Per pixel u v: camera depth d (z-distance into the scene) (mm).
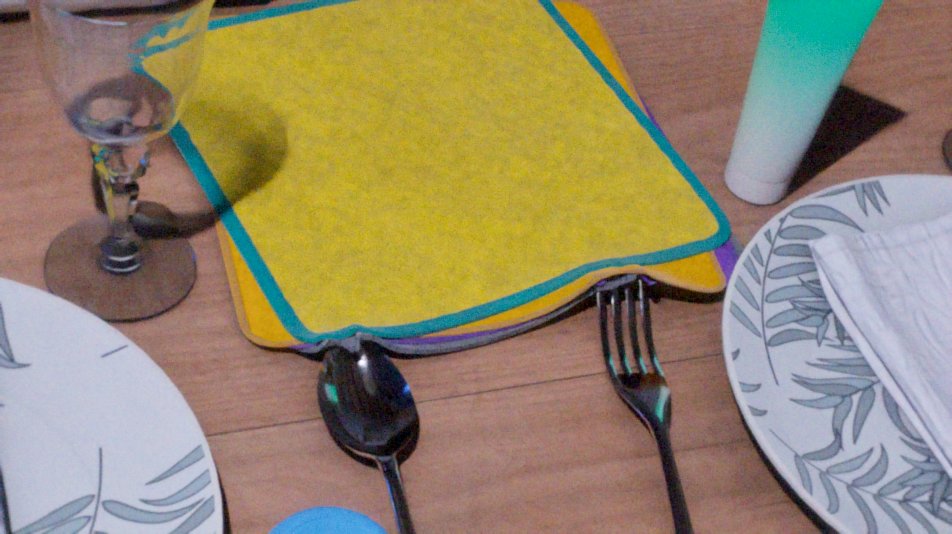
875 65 973
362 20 920
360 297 780
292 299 773
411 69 898
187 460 686
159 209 809
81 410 707
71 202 804
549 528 715
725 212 867
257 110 858
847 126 930
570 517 721
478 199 837
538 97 898
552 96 900
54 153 824
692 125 911
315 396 745
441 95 887
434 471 727
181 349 752
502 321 784
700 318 813
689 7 985
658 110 916
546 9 952
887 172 909
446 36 921
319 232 805
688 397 777
